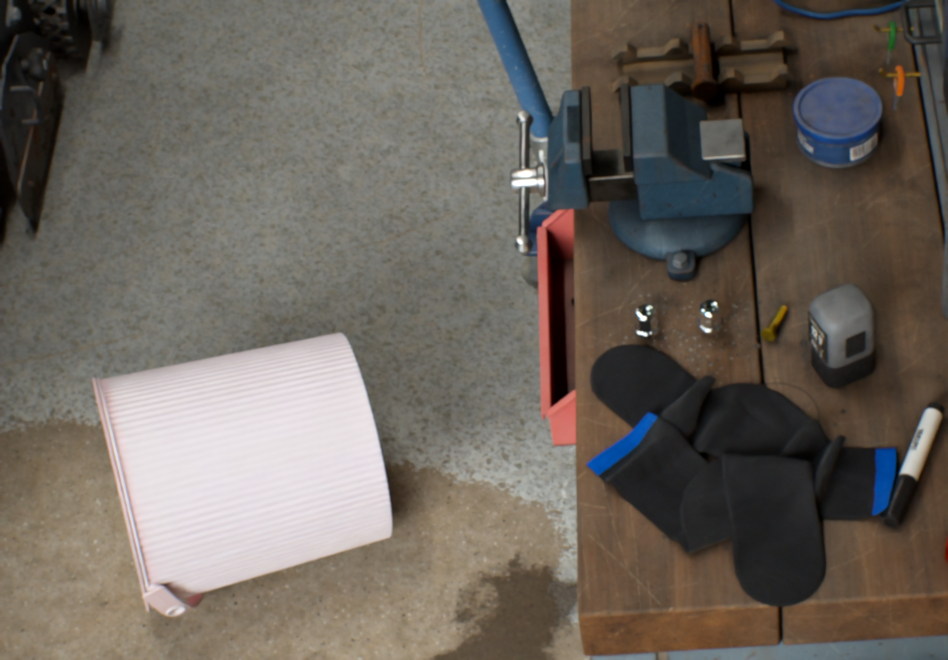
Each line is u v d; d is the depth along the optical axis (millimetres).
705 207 2218
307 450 2915
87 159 3707
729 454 2047
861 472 2026
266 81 3780
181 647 3045
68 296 3505
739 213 2224
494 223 3500
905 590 1941
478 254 3461
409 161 3613
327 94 3741
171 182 3646
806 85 2368
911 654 2018
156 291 3489
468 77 3728
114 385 2959
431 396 3286
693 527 1999
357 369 2965
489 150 3608
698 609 1956
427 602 3048
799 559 1972
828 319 2040
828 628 1972
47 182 3682
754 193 2273
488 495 3155
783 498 2010
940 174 2053
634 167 2159
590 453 2080
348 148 3649
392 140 3650
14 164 3521
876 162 2282
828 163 2280
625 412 2104
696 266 2217
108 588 3124
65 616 3101
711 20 2452
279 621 3055
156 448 2882
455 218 3517
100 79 3836
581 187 2178
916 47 2192
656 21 2461
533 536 3099
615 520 2027
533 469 3176
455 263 3454
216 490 2889
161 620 3078
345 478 2931
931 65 2126
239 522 2907
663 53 2407
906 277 2176
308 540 2962
